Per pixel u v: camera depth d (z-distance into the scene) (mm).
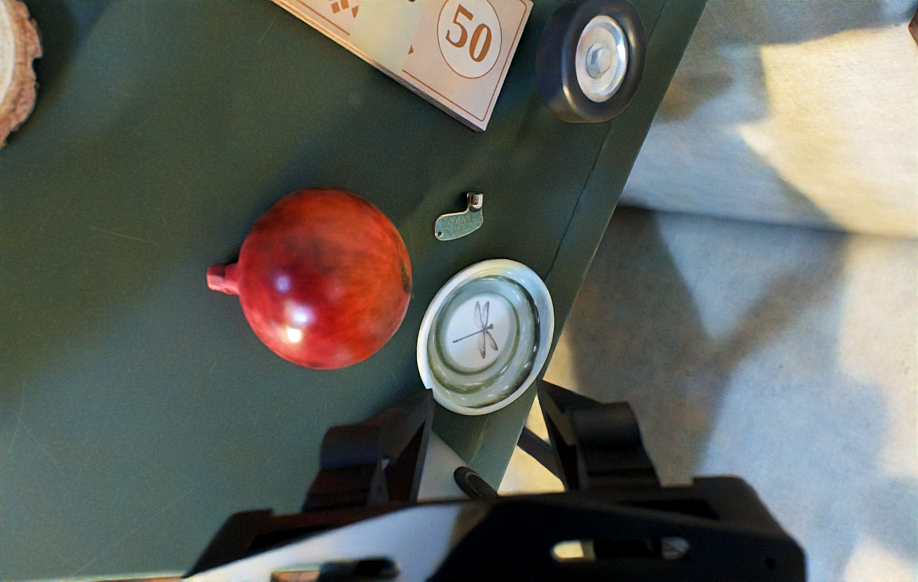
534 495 132
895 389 759
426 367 293
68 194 215
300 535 138
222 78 232
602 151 356
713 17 476
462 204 308
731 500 143
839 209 780
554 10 311
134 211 227
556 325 371
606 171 362
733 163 752
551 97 285
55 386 228
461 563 135
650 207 1125
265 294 201
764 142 661
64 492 239
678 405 965
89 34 209
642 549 149
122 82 216
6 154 205
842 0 414
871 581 725
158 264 235
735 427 886
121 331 234
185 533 269
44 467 233
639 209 1166
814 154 648
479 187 311
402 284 226
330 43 251
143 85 219
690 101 628
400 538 134
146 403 246
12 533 234
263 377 270
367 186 275
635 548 149
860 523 746
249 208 248
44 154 209
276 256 200
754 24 467
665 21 357
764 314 905
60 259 219
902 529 717
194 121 230
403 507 133
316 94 252
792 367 852
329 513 155
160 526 263
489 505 131
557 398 210
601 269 1193
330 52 252
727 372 920
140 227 229
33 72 198
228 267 237
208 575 138
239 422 269
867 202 728
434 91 274
